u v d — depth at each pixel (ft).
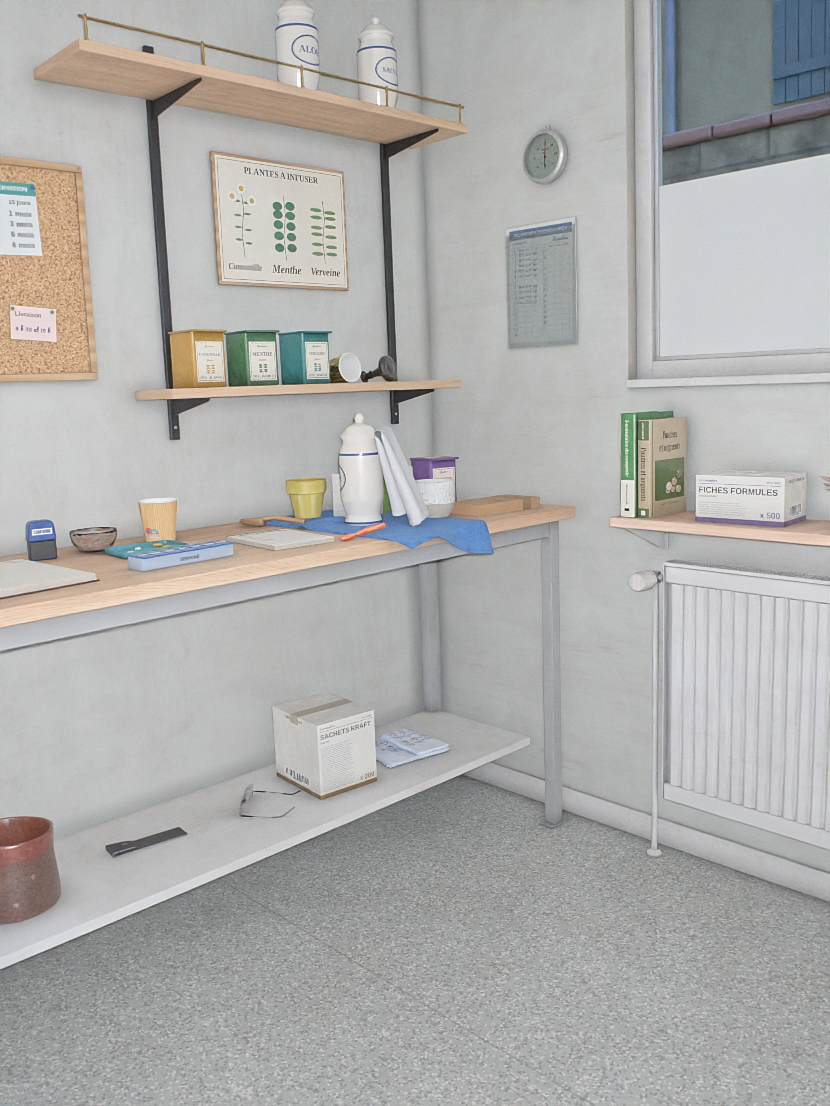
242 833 7.172
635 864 7.954
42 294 6.785
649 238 7.726
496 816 8.963
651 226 7.707
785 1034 5.779
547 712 8.595
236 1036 5.976
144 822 7.414
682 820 8.125
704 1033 5.828
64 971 6.723
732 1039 5.761
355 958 6.778
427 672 9.667
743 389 7.208
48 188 6.742
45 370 6.851
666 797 7.844
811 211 6.839
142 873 6.608
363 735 7.912
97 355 7.158
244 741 8.392
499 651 9.390
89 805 7.432
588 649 8.602
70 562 6.405
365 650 9.276
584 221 8.012
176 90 6.960
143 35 7.165
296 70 7.505
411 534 6.962
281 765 8.149
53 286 6.834
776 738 7.073
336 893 7.681
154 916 7.422
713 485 6.916
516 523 7.811
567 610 8.714
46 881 6.145
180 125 7.446
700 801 7.615
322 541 6.790
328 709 7.996
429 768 8.282
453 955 6.770
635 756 8.389
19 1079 5.630
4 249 6.572
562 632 8.790
